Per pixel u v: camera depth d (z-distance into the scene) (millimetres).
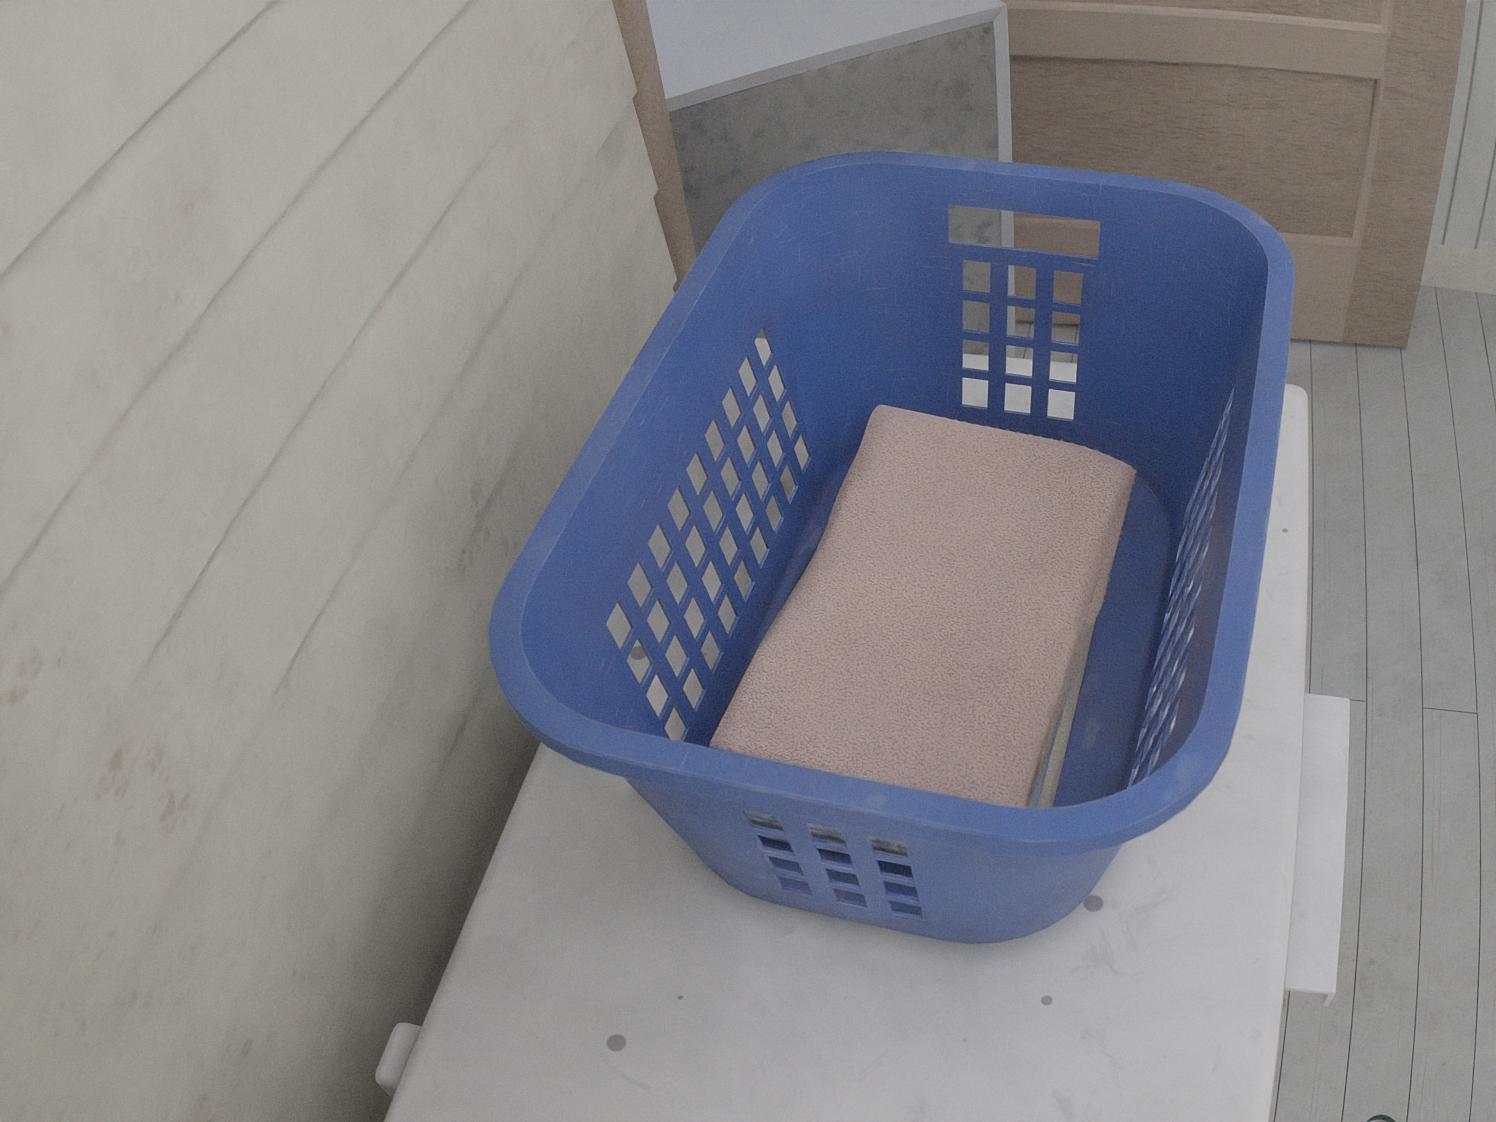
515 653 760
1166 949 858
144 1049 741
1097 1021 833
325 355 858
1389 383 2366
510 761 1199
